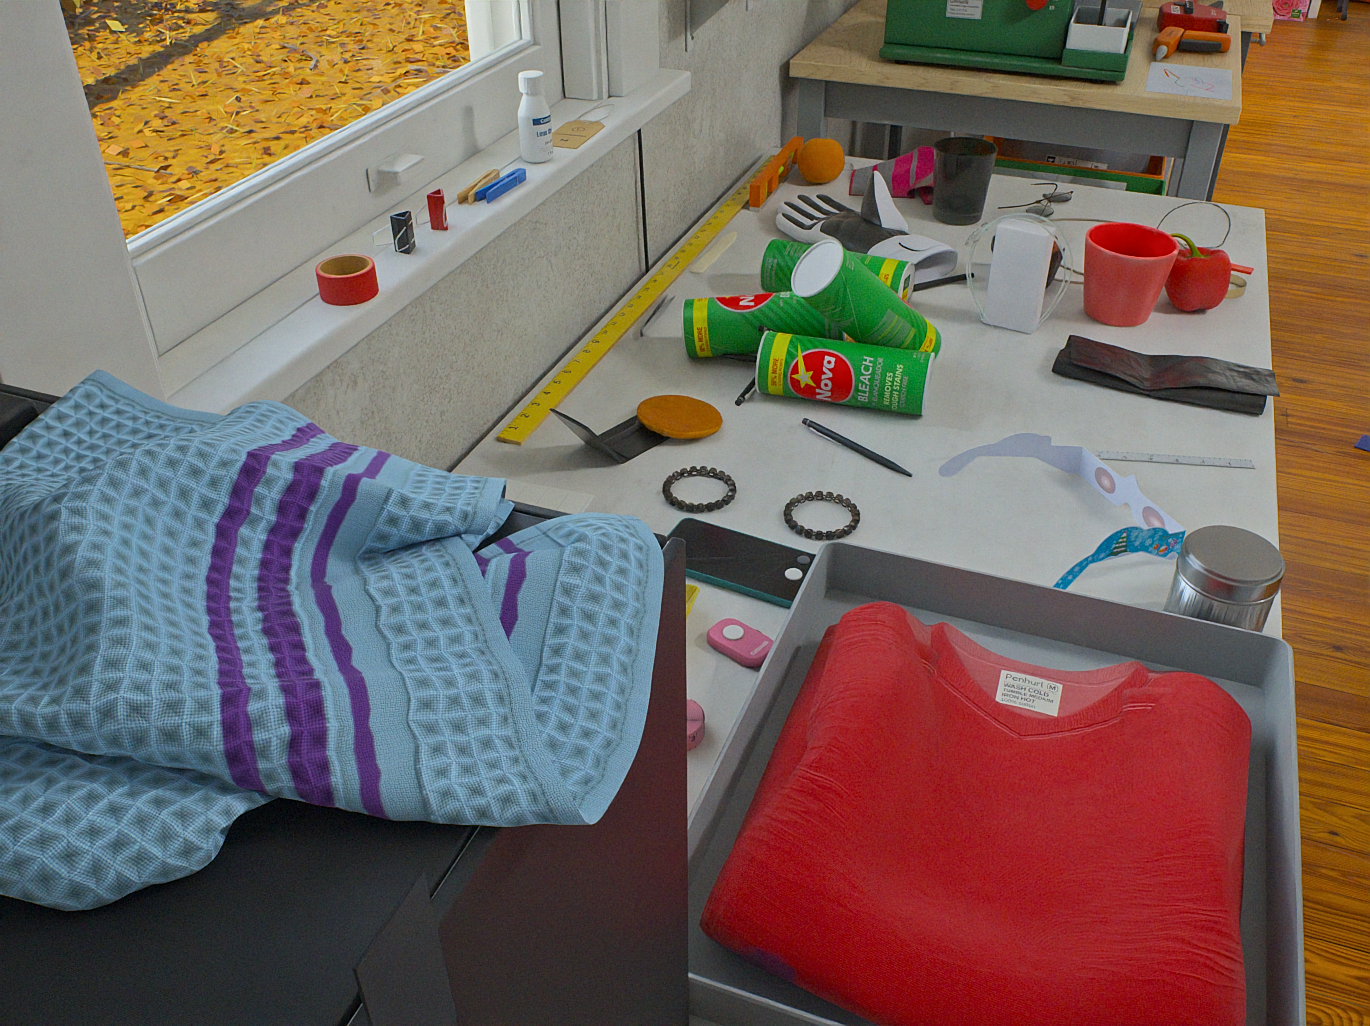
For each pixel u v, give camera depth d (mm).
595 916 461
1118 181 2784
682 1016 649
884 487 1136
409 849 348
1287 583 2210
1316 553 2284
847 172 1846
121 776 345
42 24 635
